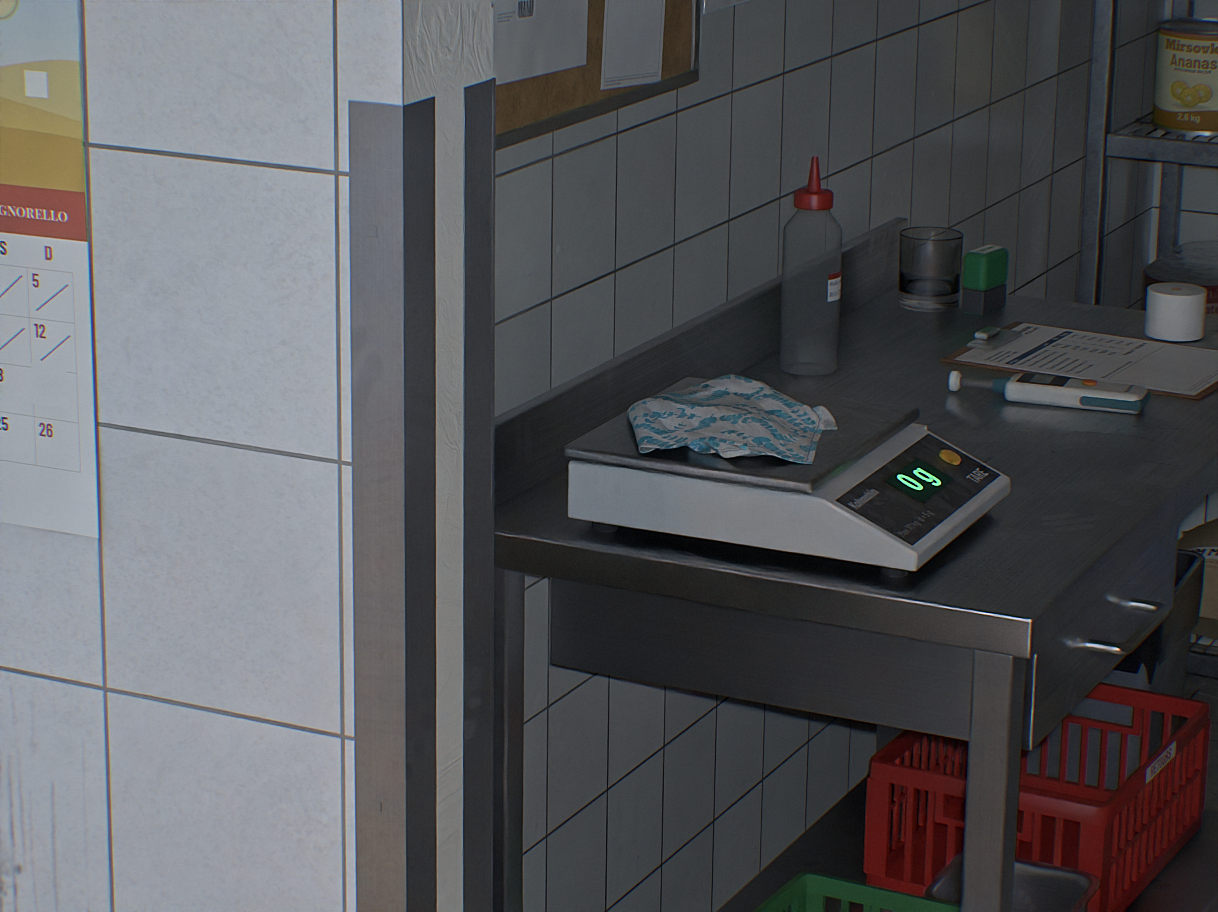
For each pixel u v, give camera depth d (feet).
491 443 7.304
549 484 10.500
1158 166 17.085
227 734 7.347
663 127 11.281
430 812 7.282
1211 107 15.401
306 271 6.929
